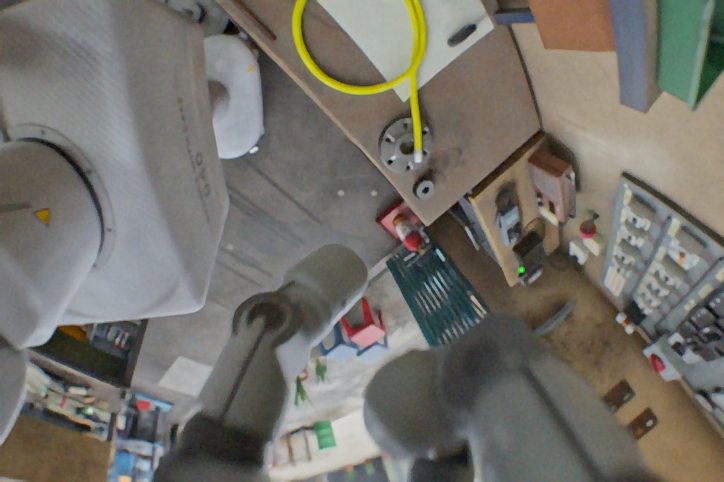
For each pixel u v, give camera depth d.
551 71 0.407
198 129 0.307
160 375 2.079
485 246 1.058
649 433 0.454
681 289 0.342
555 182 0.554
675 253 0.298
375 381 0.058
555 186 0.567
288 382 0.065
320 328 0.081
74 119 0.120
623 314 0.594
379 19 0.345
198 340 1.903
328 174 1.387
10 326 0.072
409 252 1.807
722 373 0.245
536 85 0.486
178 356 1.965
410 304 1.583
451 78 0.442
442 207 0.645
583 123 0.432
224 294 1.687
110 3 0.086
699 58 0.062
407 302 1.605
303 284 0.086
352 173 1.424
